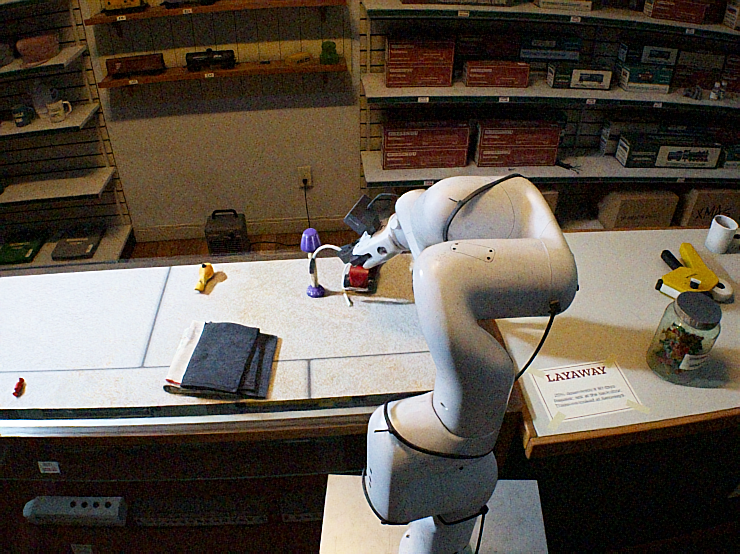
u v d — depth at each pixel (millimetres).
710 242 1473
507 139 2655
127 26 2335
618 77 2638
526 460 1126
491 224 625
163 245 3061
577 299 1311
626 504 1340
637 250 1476
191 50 2450
